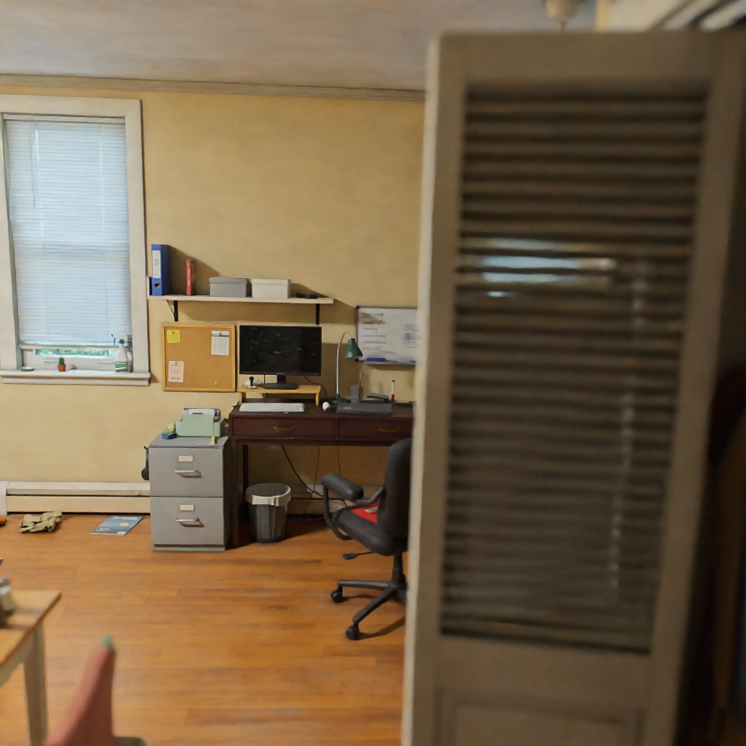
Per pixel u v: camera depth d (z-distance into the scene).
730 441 1.248
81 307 4.077
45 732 1.809
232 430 3.701
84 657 2.739
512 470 1.076
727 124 0.937
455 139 0.987
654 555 1.281
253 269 4.060
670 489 1.030
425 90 3.881
